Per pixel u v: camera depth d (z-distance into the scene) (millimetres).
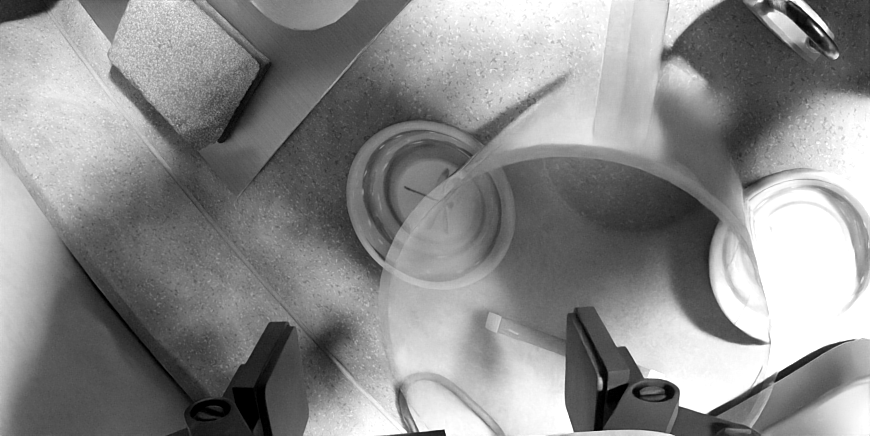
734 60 282
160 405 362
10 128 355
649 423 118
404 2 330
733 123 293
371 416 439
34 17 417
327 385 429
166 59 364
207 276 412
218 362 379
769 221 295
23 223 359
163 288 381
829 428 282
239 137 402
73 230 355
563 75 317
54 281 355
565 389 178
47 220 374
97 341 355
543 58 318
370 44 349
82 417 320
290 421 160
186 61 359
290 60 368
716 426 122
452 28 329
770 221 295
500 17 317
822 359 303
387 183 367
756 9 234
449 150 345
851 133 270
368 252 372
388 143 349
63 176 369
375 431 434
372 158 356
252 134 398
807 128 279
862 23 249
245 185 415
